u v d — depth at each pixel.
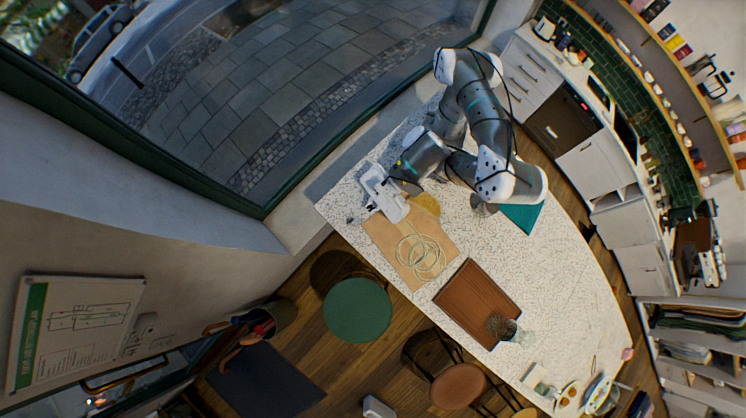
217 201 0.879
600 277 0.850
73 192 0.147
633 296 1.621
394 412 1.502
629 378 1.345
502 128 0.455
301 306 1.720
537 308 0.837
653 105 0.717
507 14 1.259
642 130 0.974
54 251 0.109
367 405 1.415
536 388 0.739
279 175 1.427
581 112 1.209
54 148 0.114
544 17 0.989
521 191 0.444
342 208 0.917
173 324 0.626
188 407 1.209
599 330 0.790
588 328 0.799
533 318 0.829
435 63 0.628
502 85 1.733
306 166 1.376
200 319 0.829
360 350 1.659
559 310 0.830
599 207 1.657
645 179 0.954
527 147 1.973
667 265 0.876
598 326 0.795
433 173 0.862
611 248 1.656
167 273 0.457
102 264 0.228
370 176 0.825
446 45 1.654
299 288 1.745
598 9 0.625
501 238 0.896
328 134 1.478
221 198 0.890
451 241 0.890
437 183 0.936
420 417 1.527
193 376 1.485
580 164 1.571
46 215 0.087
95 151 0.239
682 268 0.704
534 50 1.165
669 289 0.879
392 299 1.734
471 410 1.523
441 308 0.827
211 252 0.599
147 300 0.420
